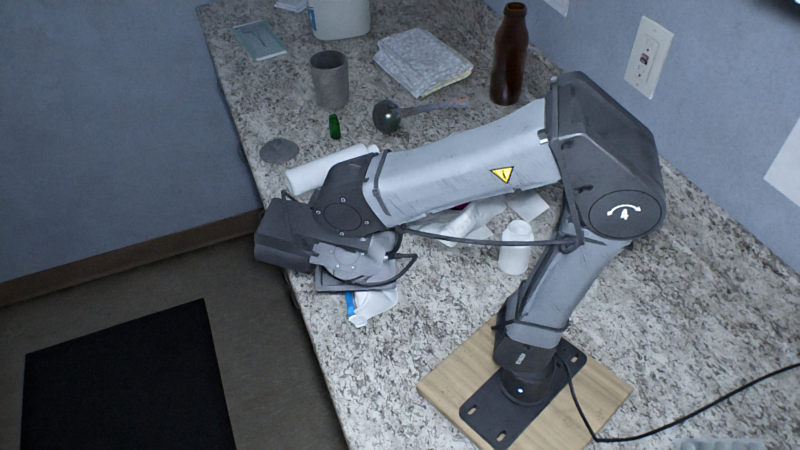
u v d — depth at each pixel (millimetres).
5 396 1791
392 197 504
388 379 783
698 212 876
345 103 1228
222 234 2208
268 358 1856
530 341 621
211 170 1991
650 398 753
